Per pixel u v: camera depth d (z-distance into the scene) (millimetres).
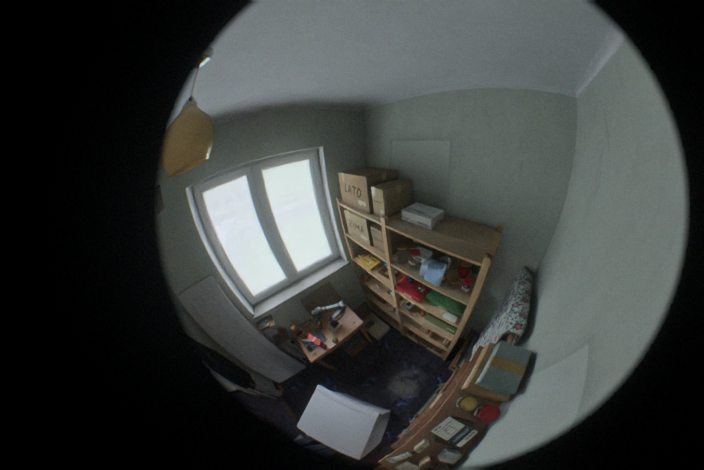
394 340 1818
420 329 1595
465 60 522
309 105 976
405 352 1642
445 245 878
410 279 1374
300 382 772
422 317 1447
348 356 1448
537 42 243
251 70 208
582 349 136
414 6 195
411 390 1086
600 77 175
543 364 246
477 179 1038
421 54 496
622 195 189
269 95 511
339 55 412
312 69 455
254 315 733
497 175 946
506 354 371
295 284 1299
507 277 1115
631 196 148
